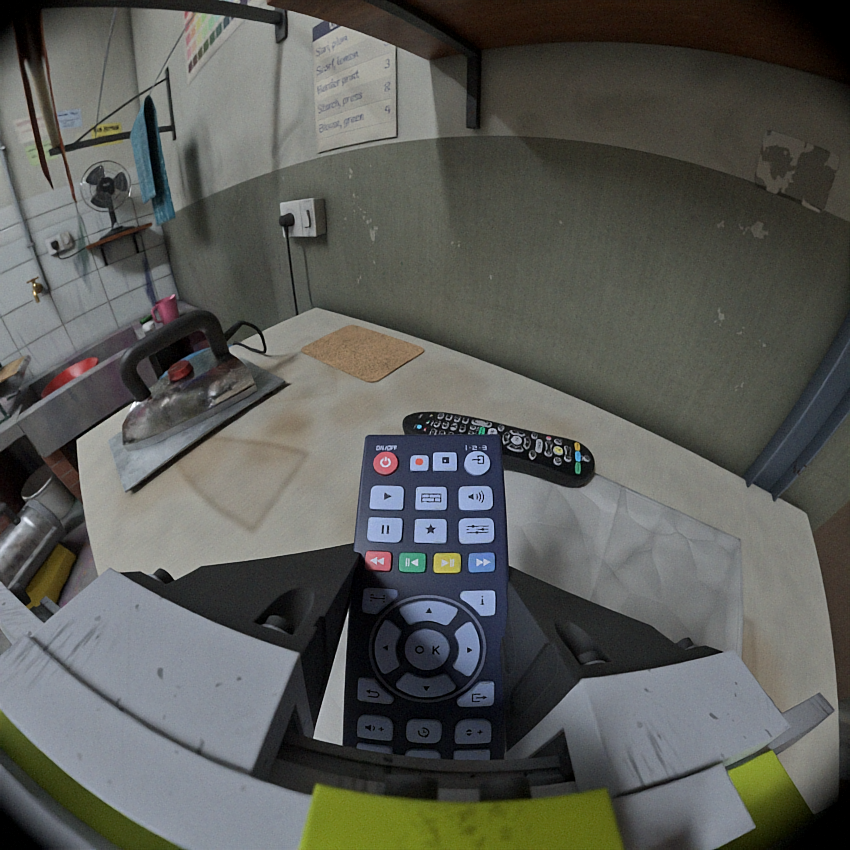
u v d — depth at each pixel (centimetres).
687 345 30.9
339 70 34.4
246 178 64.9
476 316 50.1
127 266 123.1
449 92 30.1
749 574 20.5
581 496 30.9
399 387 46.1
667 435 38.3
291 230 60.9
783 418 24.6
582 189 29.5
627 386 39.5
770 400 25.3
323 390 45.8
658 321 32.2
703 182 20.0
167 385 35.5
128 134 61.1
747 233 19.5
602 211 29.6
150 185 66.1
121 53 56.6
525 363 49.0
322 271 66.9
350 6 14.7
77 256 96.7
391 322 62.5
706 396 31.8
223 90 50.2
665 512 28.2
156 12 40.3
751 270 21.1
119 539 24.8
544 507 30.2
